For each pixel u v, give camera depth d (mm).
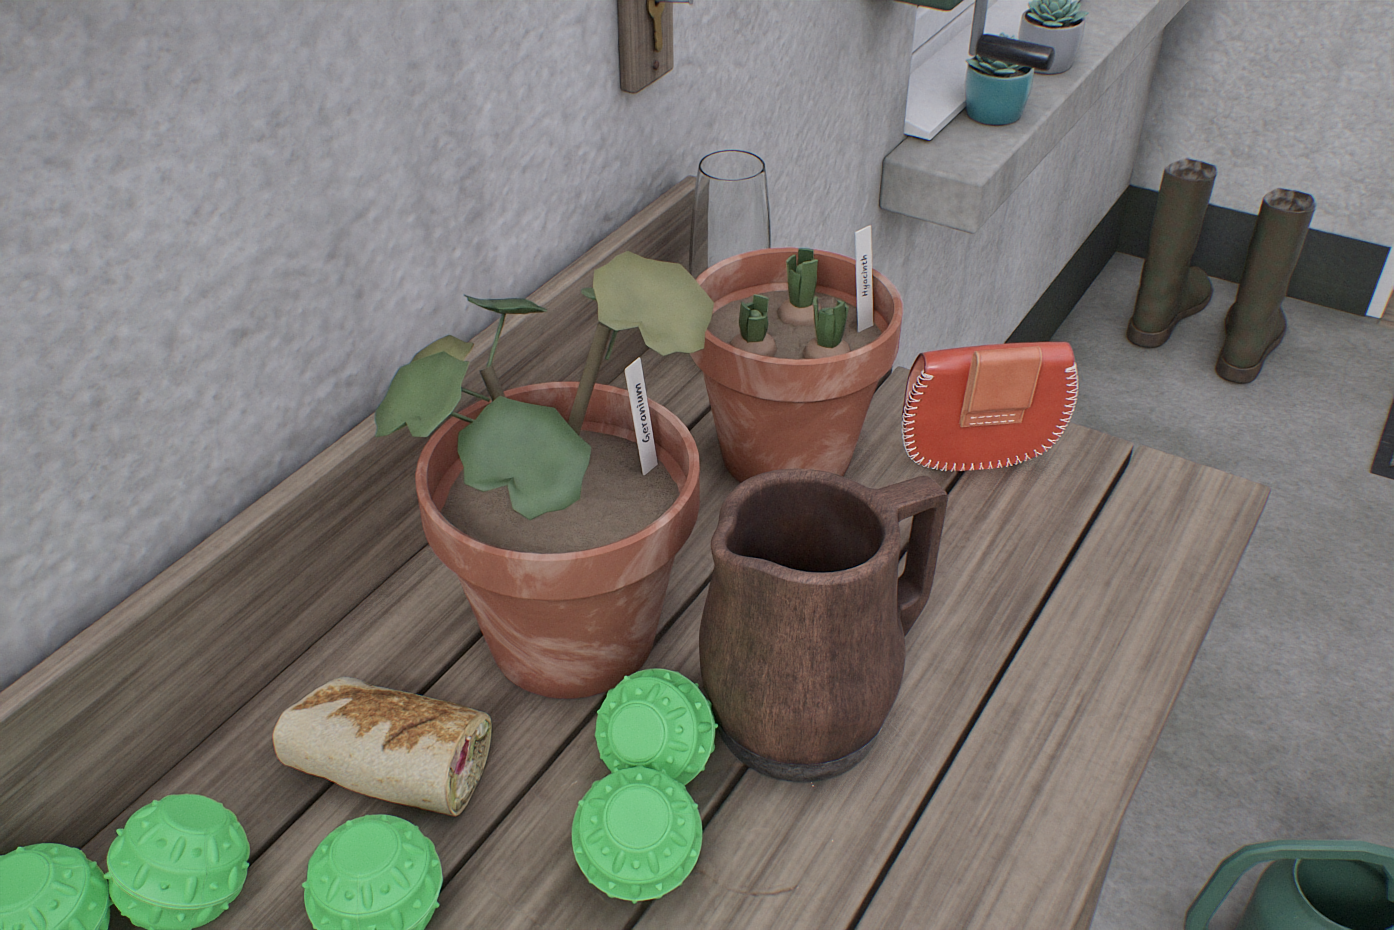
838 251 1648
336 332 923
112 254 748
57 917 740
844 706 818
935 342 2117
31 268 708
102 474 792
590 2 1046
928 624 983
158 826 763
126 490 812
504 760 891
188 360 819
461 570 835
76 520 788
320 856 765
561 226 1114
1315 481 2424
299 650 958
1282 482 2422
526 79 1010
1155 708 922
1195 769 1938
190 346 817
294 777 881
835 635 789
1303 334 2781
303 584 937
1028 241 2390
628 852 764
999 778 877
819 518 863
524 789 878
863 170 1630
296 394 909
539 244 1095
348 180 884
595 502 890
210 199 793
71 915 744
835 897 811
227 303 830
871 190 1674
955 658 958
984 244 2166
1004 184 1691
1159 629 978
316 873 758
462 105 957
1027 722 913
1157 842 1844
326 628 976
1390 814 1880
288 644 945
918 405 1062
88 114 707
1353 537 2310
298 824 854
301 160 843
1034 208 2350
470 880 821
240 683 916
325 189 869
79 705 799
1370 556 2274
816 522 866
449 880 831
